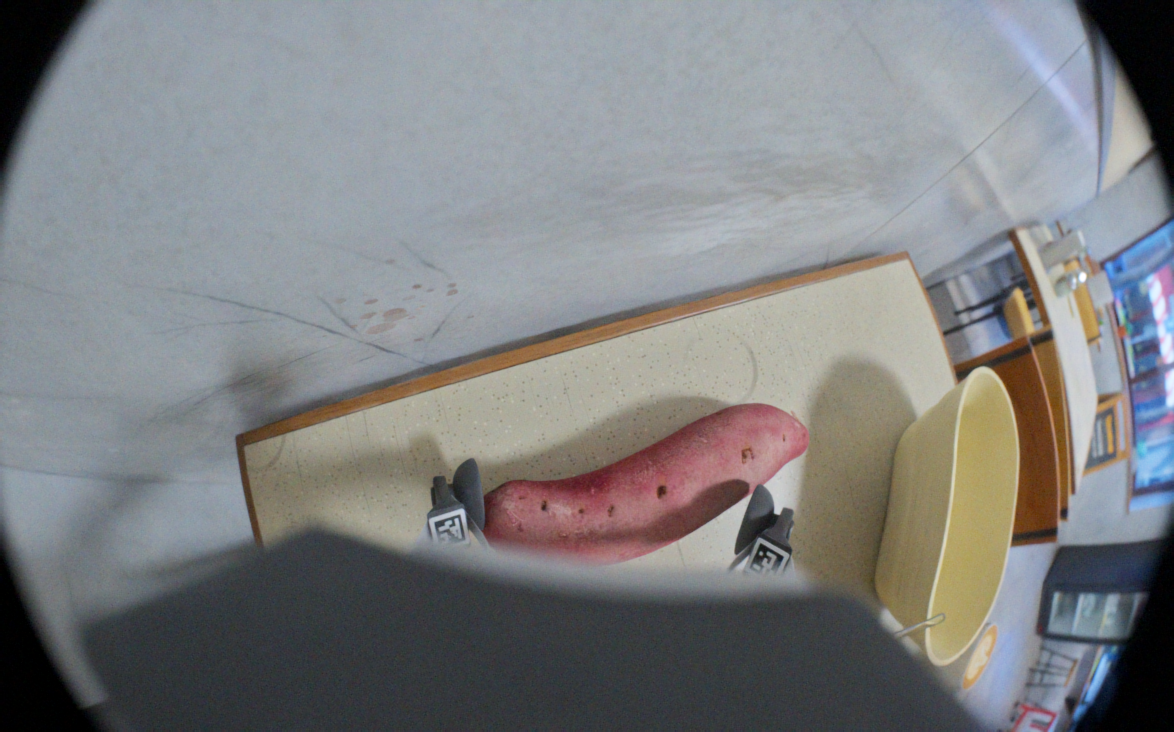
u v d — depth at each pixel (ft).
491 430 0.782
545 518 0.582
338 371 0.704
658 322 0.878
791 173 0.501
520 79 0.253
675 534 0.605
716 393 0.847
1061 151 0.399
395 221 0.370
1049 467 0.814
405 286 0.508
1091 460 2.379
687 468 0.618
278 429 0.723
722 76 0.291
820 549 0.770
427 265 0.479
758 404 0.715
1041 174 0.607
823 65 0.274
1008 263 5.088
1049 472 0.810
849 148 0.446
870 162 0.495
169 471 0.898
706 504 0.605
